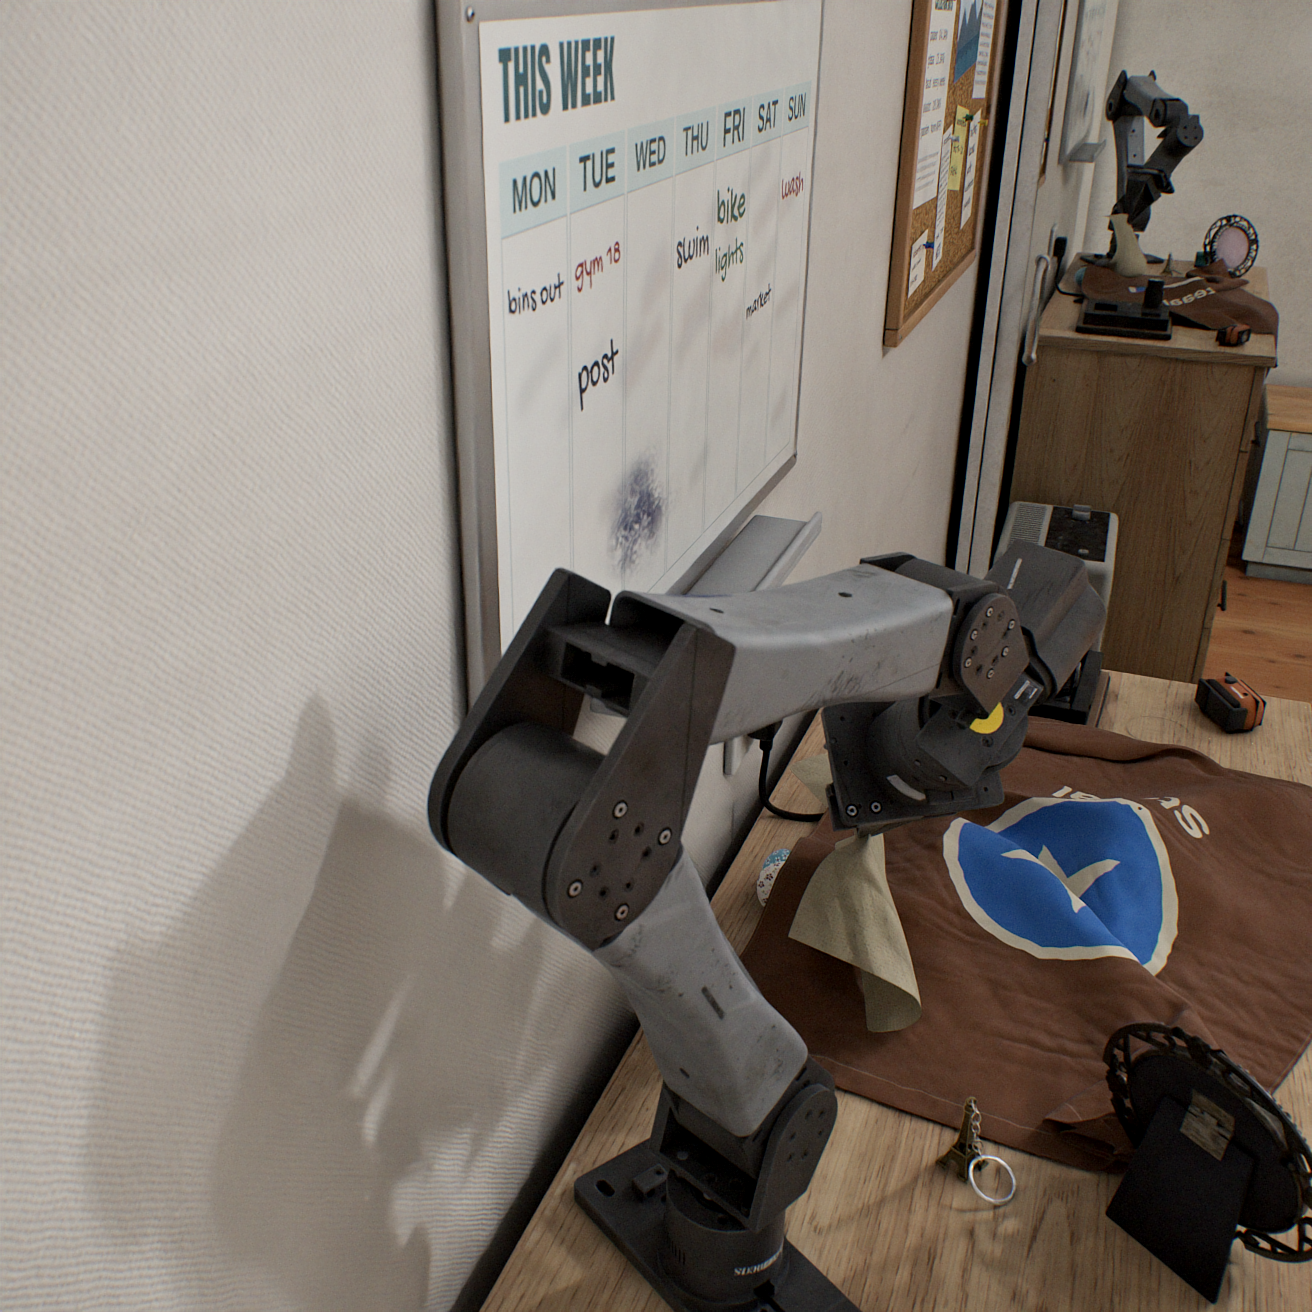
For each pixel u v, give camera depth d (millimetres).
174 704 456
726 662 539
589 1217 814
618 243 712
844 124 1164
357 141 500
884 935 920
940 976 1003
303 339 489
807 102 1000
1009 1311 762
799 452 1208
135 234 403
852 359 1348
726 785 1162
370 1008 623
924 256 1550
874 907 921
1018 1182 843
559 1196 827
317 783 548
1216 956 1033
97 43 377
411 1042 669
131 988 459
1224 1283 780
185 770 467
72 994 432
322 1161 604
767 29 884
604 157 677
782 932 1019
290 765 527
